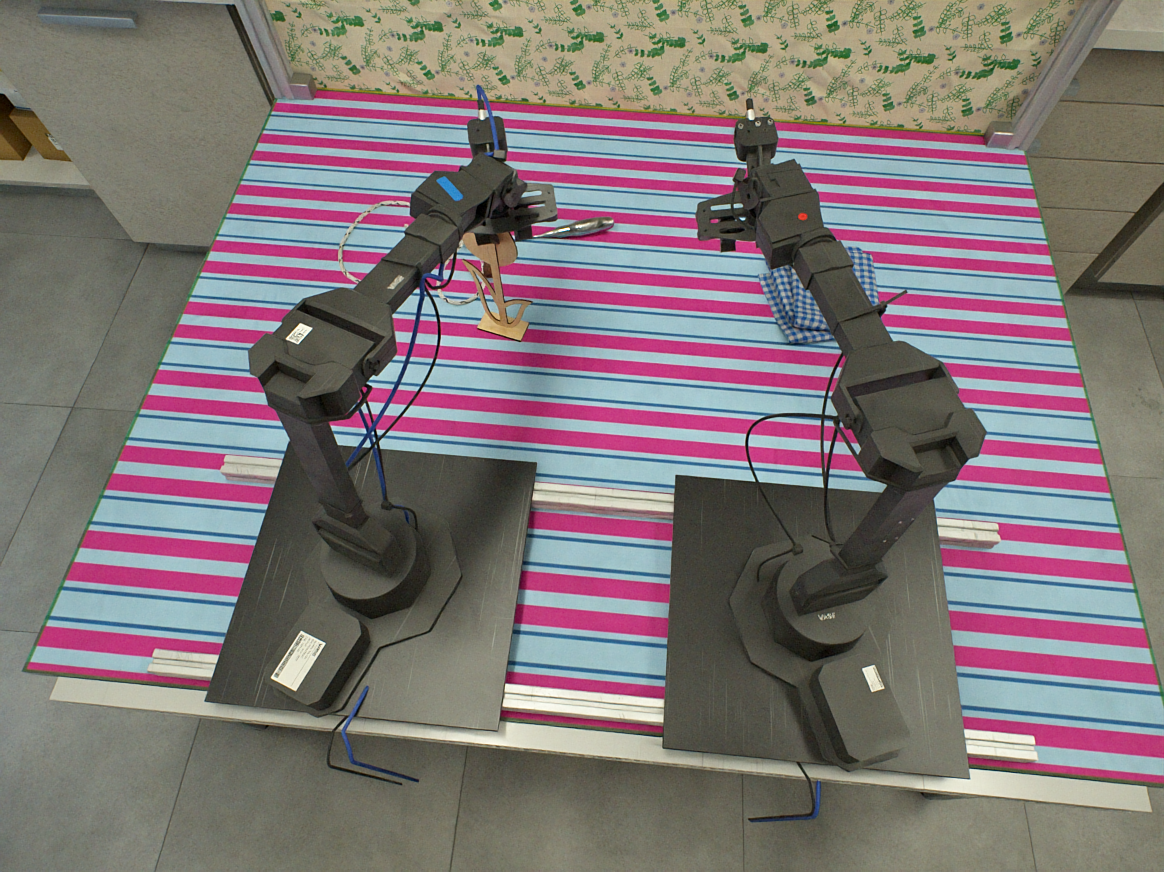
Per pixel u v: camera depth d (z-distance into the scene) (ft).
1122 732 3.185
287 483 3.574
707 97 4.867
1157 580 5.953
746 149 2.886
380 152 4.806
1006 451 3.817
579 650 3.331
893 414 2.105
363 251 4.414
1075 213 5.981
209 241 7.017
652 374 4.022
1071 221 6.058
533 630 3.371
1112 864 5.021
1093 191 5.775
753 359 4.072
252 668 3.169
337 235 4.471
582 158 4.793
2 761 5.271
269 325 4.156
